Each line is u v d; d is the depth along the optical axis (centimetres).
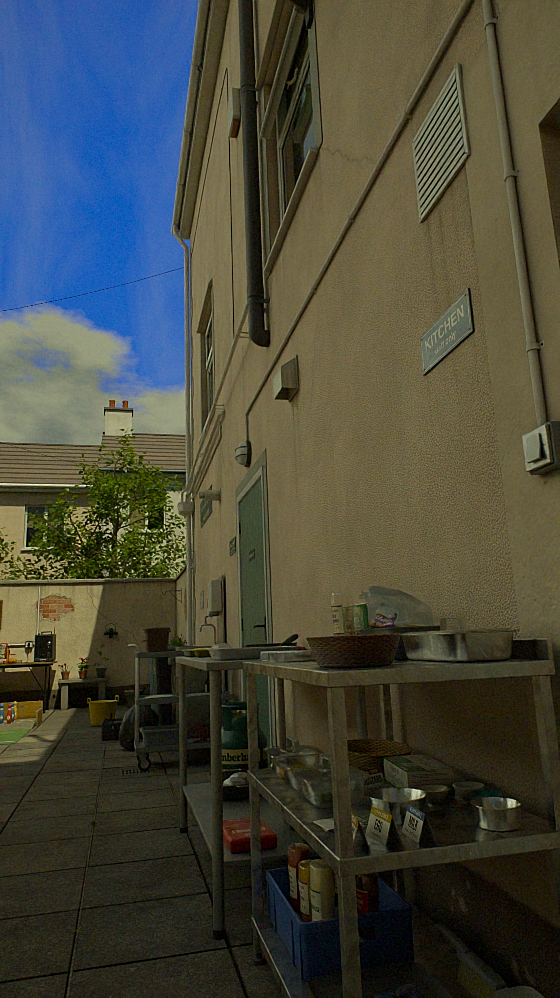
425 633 147.6
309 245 328.9
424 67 203.7
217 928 204.5
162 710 641.7
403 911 161.0
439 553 189.8
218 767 214.9
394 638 135.9
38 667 1026.8
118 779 456.6
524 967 147.7
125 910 229.3
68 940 207.5
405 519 212.9
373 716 237.6
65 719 860.0
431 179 195.1
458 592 178.8
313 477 316.6
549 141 145.7
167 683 647.2
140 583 1092.4
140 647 1069.9
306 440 329.6
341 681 122.8
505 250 158.3
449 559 184.0
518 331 152.6
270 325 414.8
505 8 159.7
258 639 439.2
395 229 224.0
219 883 207.3
